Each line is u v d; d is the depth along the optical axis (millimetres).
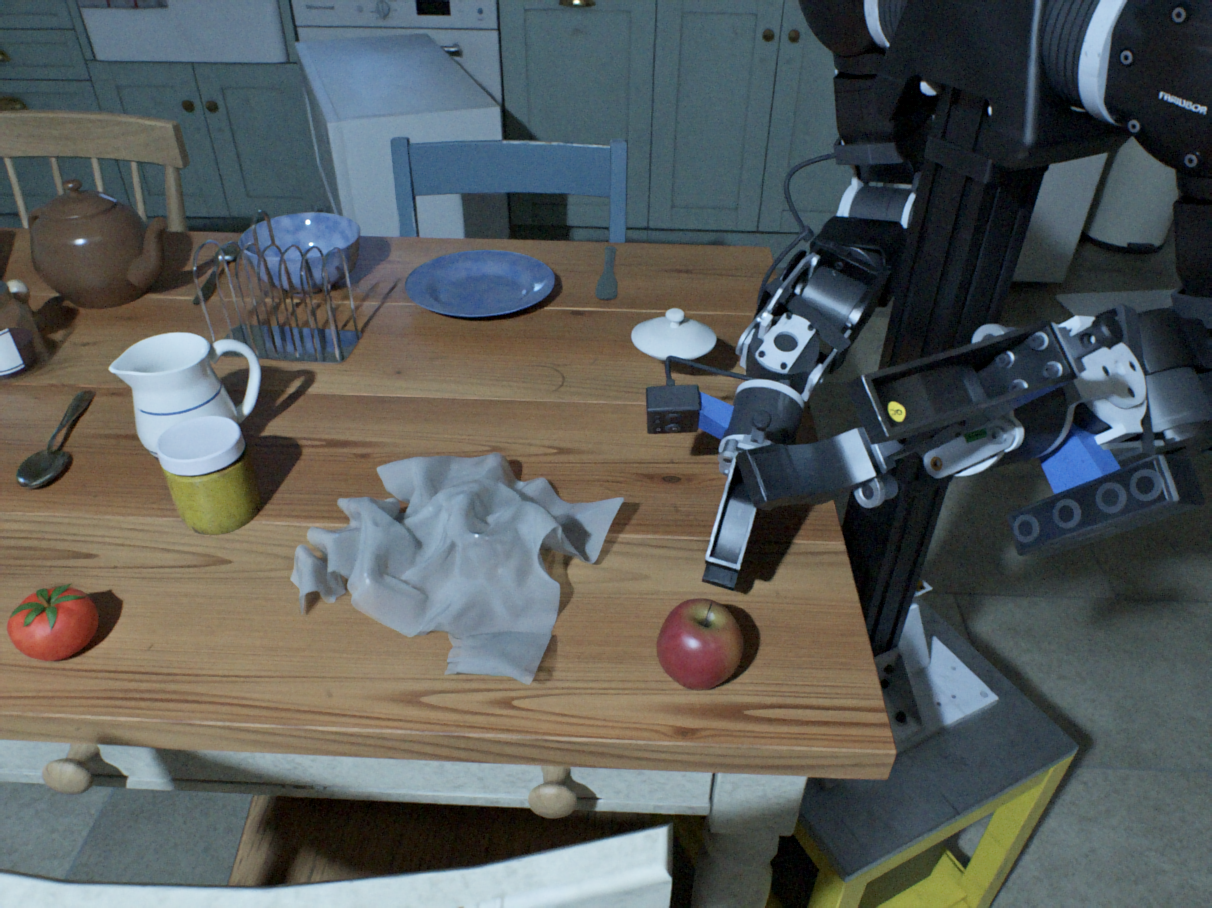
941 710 965
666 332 896
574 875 302
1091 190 2667
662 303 1126
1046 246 2781
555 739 606
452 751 618
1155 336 485
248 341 1029
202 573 727
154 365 815
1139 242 3122
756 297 1143
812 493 413
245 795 1403
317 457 856
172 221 1393
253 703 624
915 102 670
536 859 306
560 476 838
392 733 608
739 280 1182
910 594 896
